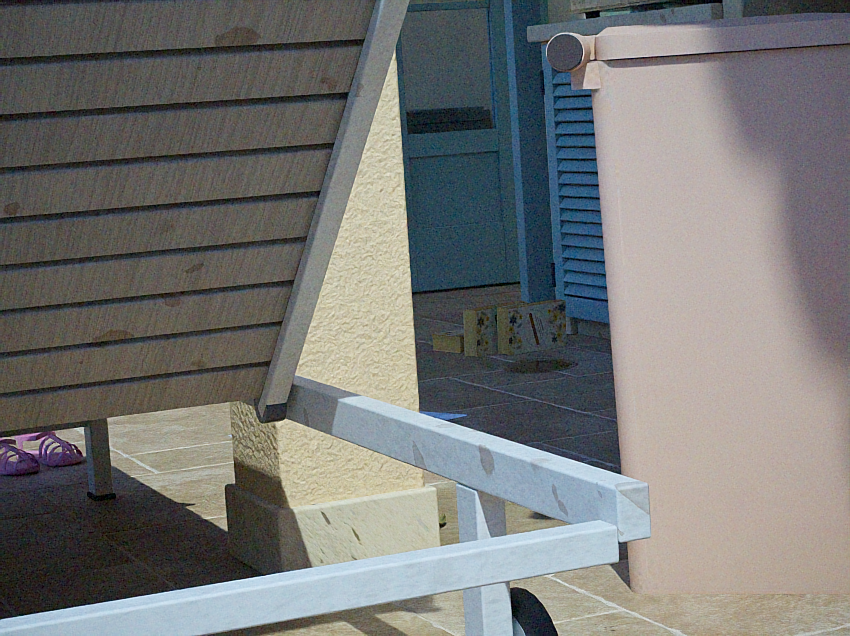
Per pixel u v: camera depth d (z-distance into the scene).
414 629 2.265
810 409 2.276
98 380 2.071
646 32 2.255
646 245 2.295
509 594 1.797
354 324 2.519
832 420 2.272
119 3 1.674
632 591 2.372
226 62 1.770
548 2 6.158
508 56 5.094
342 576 1.440
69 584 2.593
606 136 2.289
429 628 2.266
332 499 2.525
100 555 2.752
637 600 2.330
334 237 1.990
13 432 3.083
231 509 2.664
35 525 2.983
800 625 2.181
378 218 2.522
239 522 2.637
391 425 1.944
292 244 2.007
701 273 2.284
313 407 2.148
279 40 1.771
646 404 2.322
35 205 1.831
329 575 1.436
